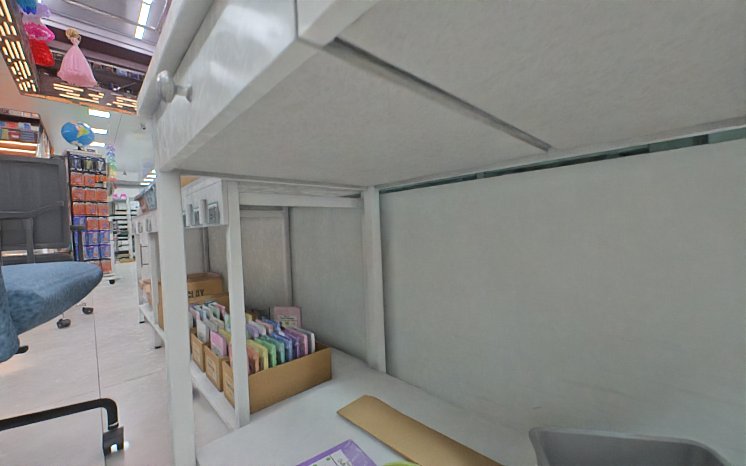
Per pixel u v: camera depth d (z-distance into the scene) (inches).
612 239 21.54
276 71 8.73
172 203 22.15
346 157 20.58
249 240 69.87
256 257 67.40
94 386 48.01
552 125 15.42
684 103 13.11
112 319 87.11
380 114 13.00
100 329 77.98
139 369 53.53
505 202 26.90
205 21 12.24
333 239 45.98
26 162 75.67
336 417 27.54
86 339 70.64
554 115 13.97
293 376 33.62
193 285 69.09
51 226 80.07
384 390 31.78
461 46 8.26
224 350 35.69
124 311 95.99
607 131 16.86
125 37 238.63
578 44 8.39
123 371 52.98
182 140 15.93
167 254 21.91
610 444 15.58
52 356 61.10
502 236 27.23
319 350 36.08
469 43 8.14
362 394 31.18
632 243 20.75
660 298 19.86
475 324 29.55
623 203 21.01
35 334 75.93
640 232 20.43
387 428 25.23
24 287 19.45
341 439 24.63
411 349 35.66
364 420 26.40
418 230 34.11
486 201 28.17
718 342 18.10
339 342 46.06
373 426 25.55
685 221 18.87
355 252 42.33
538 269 25.18
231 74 10.44
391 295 37.64
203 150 17.50
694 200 18.55
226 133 14.68
